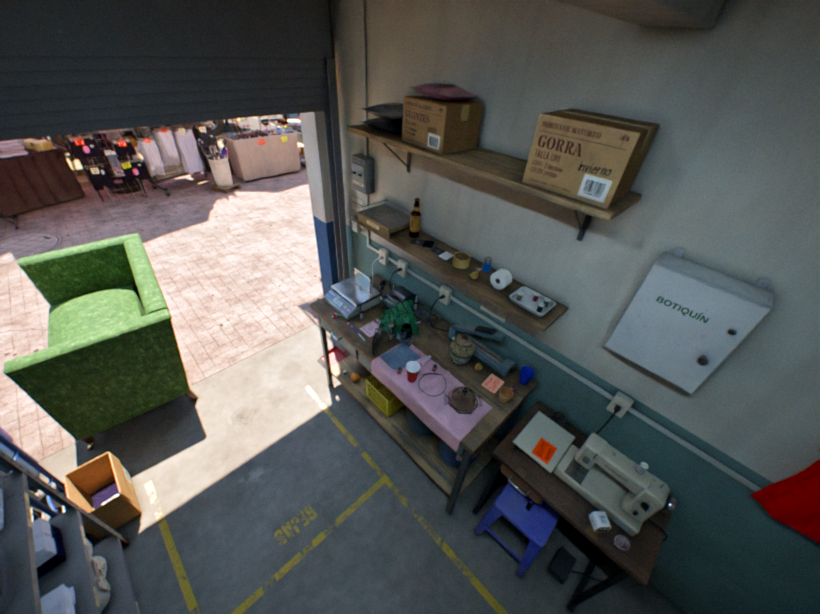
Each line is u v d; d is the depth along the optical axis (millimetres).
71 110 1329
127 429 2401
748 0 826
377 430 2532
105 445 2298
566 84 1195
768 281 1013
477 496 2206
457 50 1435
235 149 5902
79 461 2202
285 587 1776
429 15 1460
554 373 1768
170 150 5386
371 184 2191
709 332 1073
